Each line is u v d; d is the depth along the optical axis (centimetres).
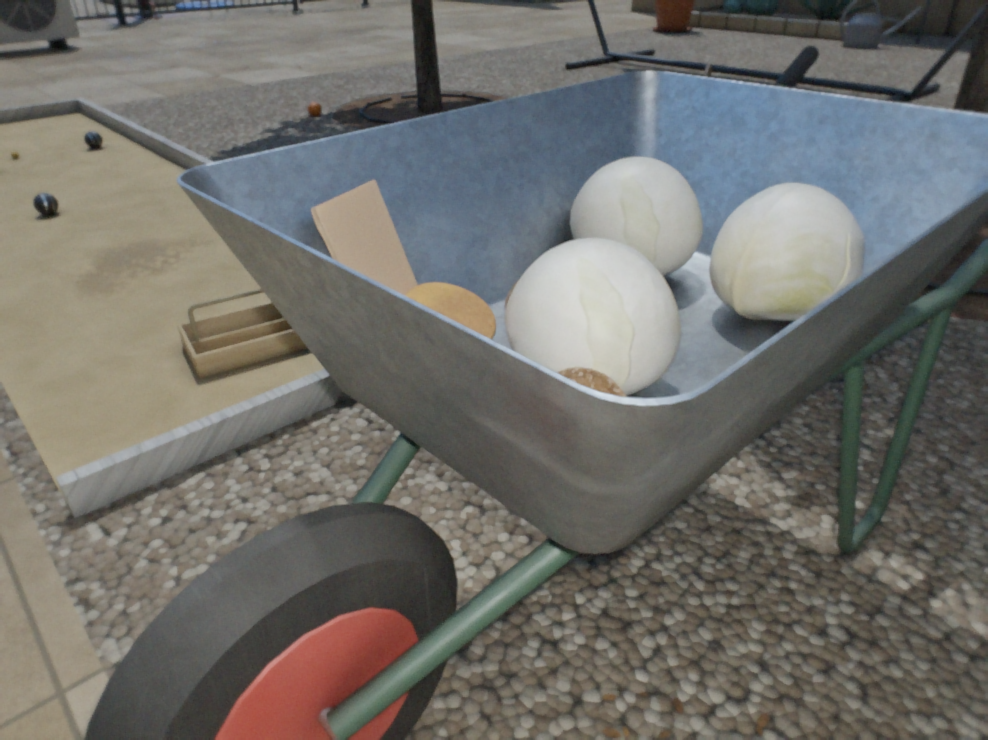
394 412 67.8
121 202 247.6
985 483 117.5
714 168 106.3
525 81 435.5
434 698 86.0
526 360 38.2
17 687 88.1
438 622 72.7
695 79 107.7
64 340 163.3
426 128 88.0
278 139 321.4
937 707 84.1
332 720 62.8
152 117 364.4
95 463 114.5
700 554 105.1
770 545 106.4
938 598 97.6
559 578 101.6
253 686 57.0
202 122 352.9
